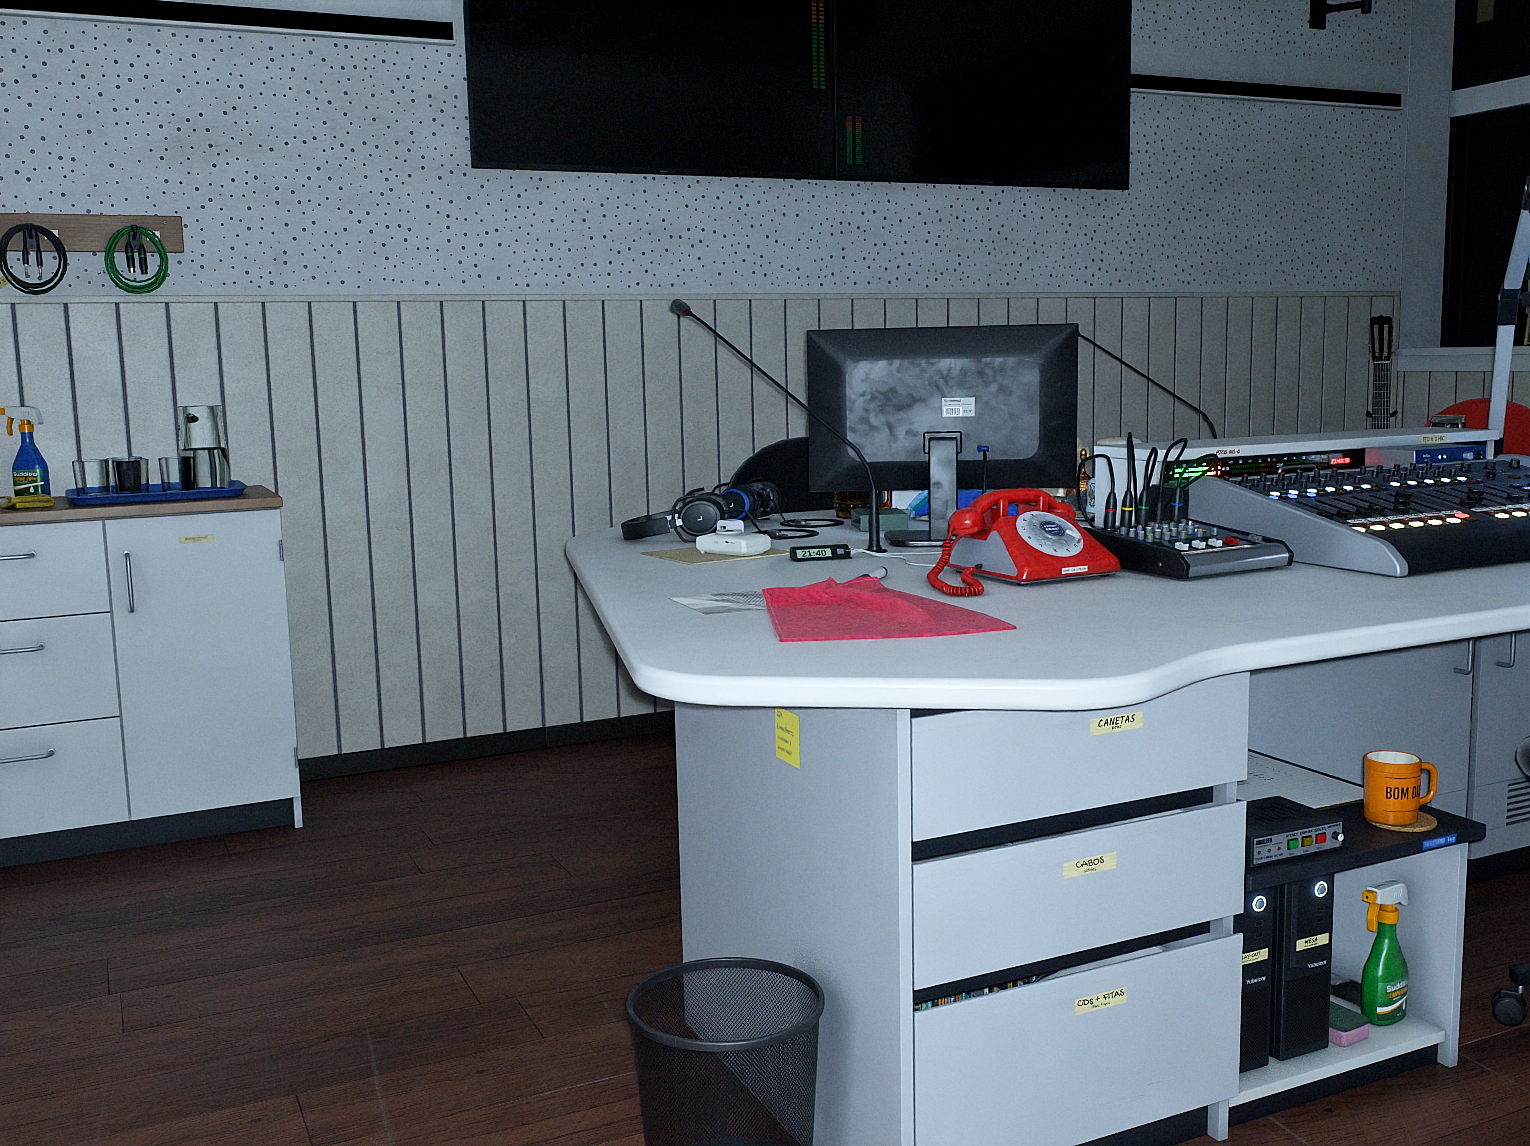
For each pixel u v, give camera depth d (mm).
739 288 4347
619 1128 2145
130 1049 2431
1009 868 1827
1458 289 5556
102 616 3317
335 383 3882
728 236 4311
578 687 4280
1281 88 5090
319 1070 2343
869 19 4328
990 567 2306
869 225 4506
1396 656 2824
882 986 1820
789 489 3691
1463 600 2036
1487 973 2600
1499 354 3139
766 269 4376
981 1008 1835
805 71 4261
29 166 3519
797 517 3283
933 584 2240
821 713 1911
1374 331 5460
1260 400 5263
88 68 3547
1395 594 2097
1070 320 4866
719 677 1665
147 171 3629
